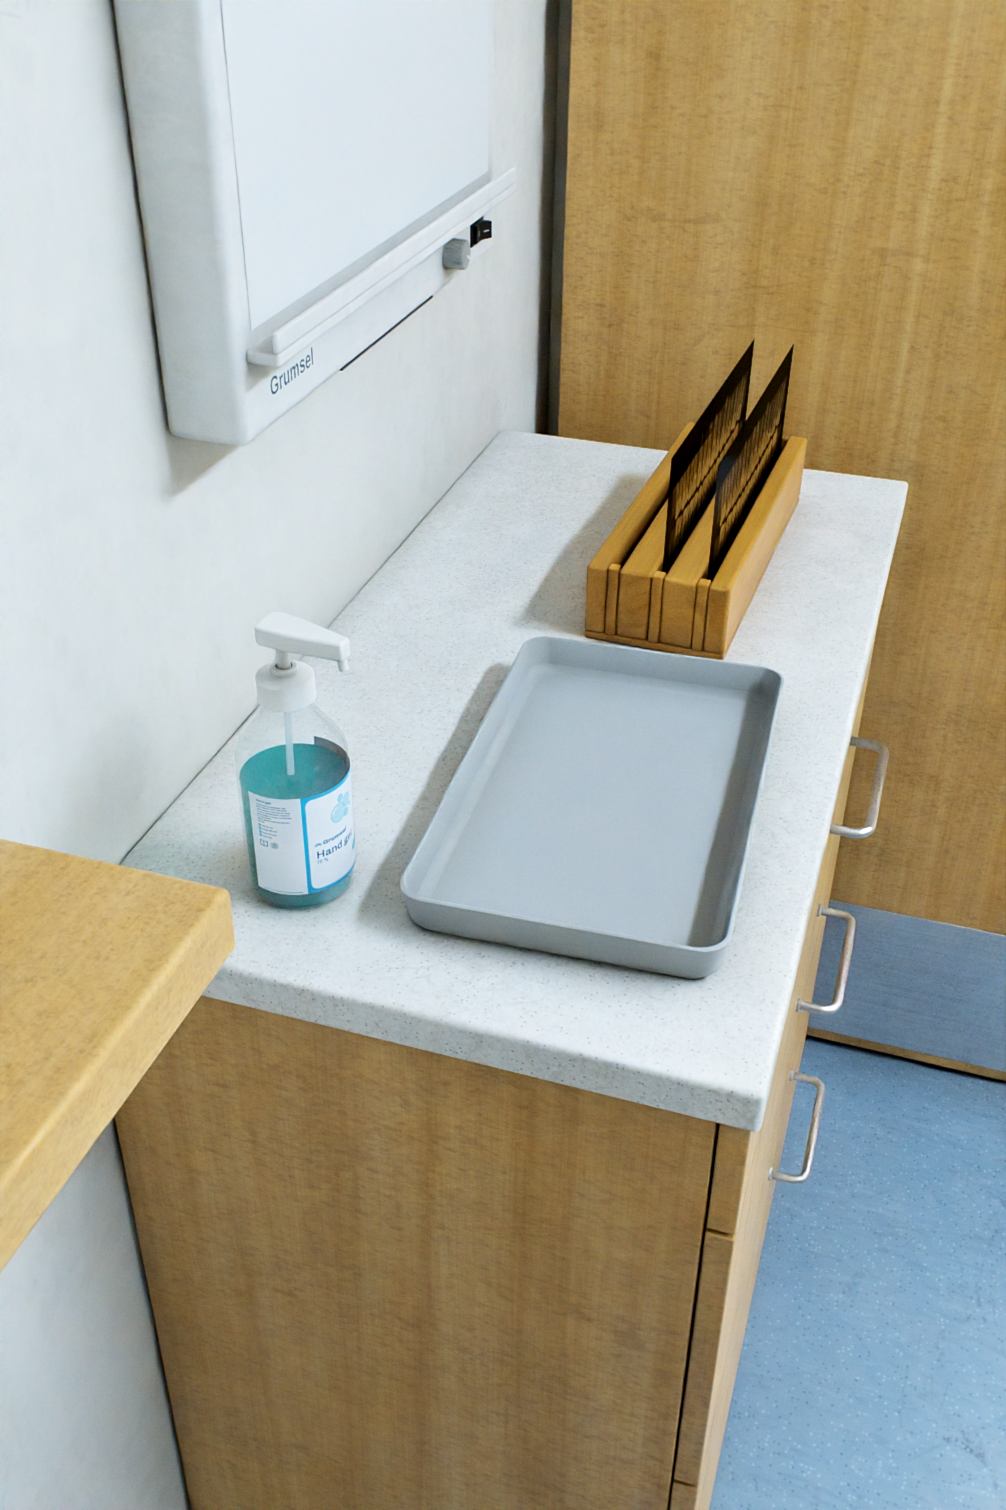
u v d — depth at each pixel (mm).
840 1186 1843
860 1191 1837
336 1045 873
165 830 960
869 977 1955
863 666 1150
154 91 779
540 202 1551
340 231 953
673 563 1151
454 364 1381
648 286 1552
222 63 776
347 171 947
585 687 1111
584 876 920
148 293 848
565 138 1554
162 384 881
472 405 1455
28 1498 979
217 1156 970
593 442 1528
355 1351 1044
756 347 1551
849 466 1589
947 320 1477
